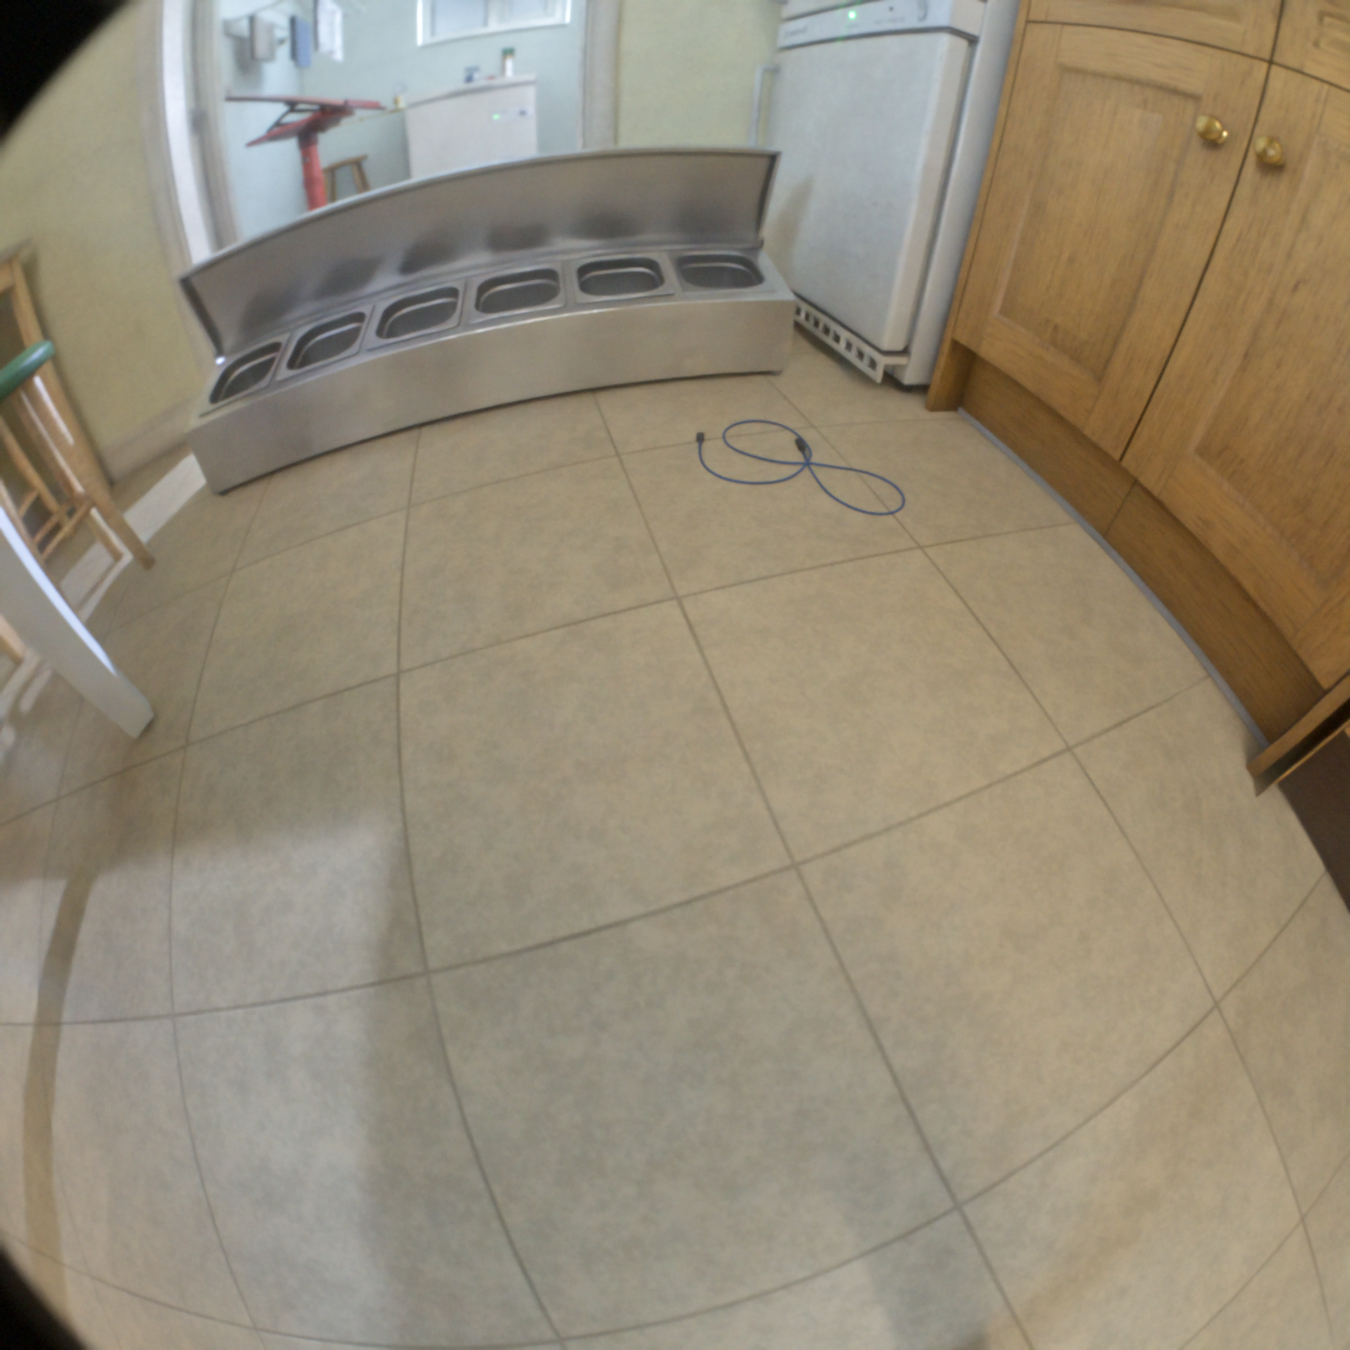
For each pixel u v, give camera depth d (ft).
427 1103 0.992
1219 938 1.376
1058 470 2.567
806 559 2.152
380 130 5.041
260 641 1.708
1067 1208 0.933
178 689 1.530
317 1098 0.919
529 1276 0.775
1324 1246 0.631
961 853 1.521
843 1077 1.159
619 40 2.000
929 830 1.556
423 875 1.331
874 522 2.333
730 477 2.433
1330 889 1.468
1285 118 0.611
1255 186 0.889
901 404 3.066
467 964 1.217
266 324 2.086
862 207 2.393
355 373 2.176
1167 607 2.197
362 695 1.628
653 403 2.815
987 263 2.184
